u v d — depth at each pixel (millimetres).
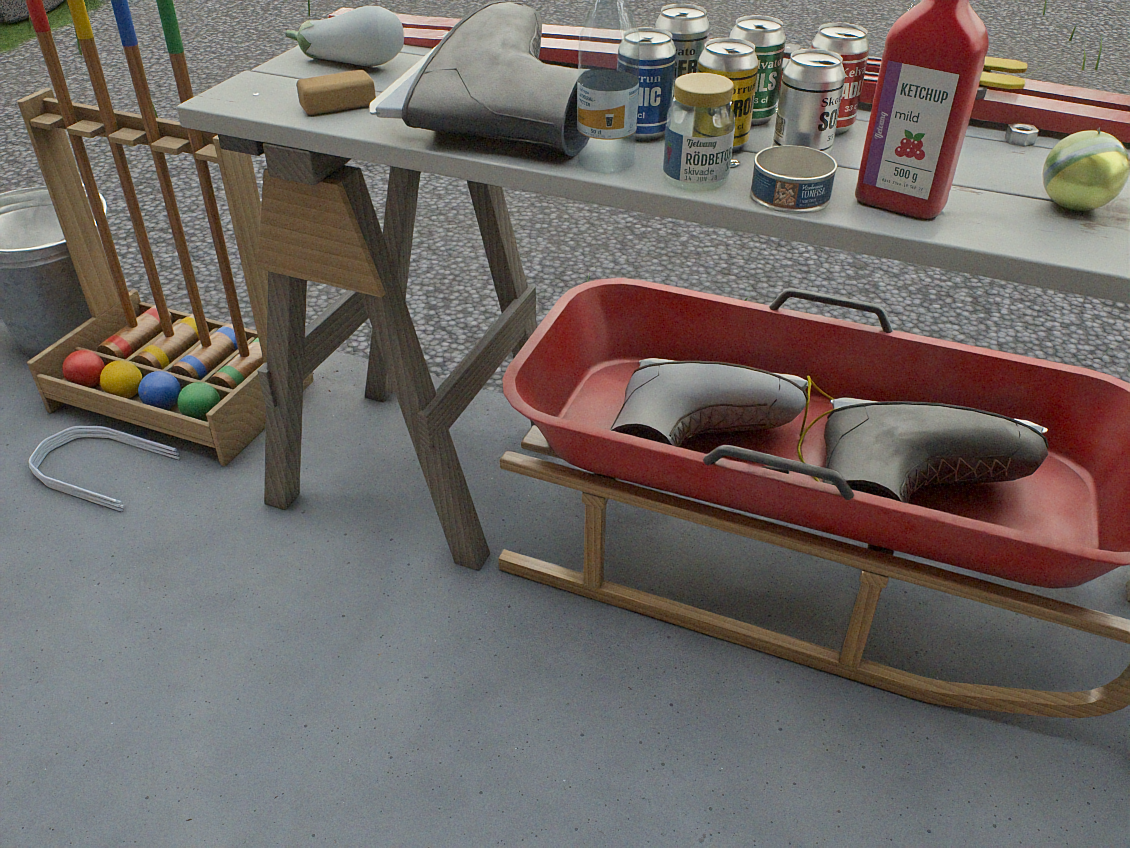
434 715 1396
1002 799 1300
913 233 986
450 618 1534
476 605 1555
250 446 1855
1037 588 1589
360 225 1284
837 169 1103
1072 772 1331
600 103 1038
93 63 1610
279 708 1404
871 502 1210
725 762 1340
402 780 1317
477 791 1305
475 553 1597
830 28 1146
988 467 1343
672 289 1601
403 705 1408
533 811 1283
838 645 1497
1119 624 1216
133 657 1472
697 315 1593
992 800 1299
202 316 1884
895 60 937
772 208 1023
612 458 1369
